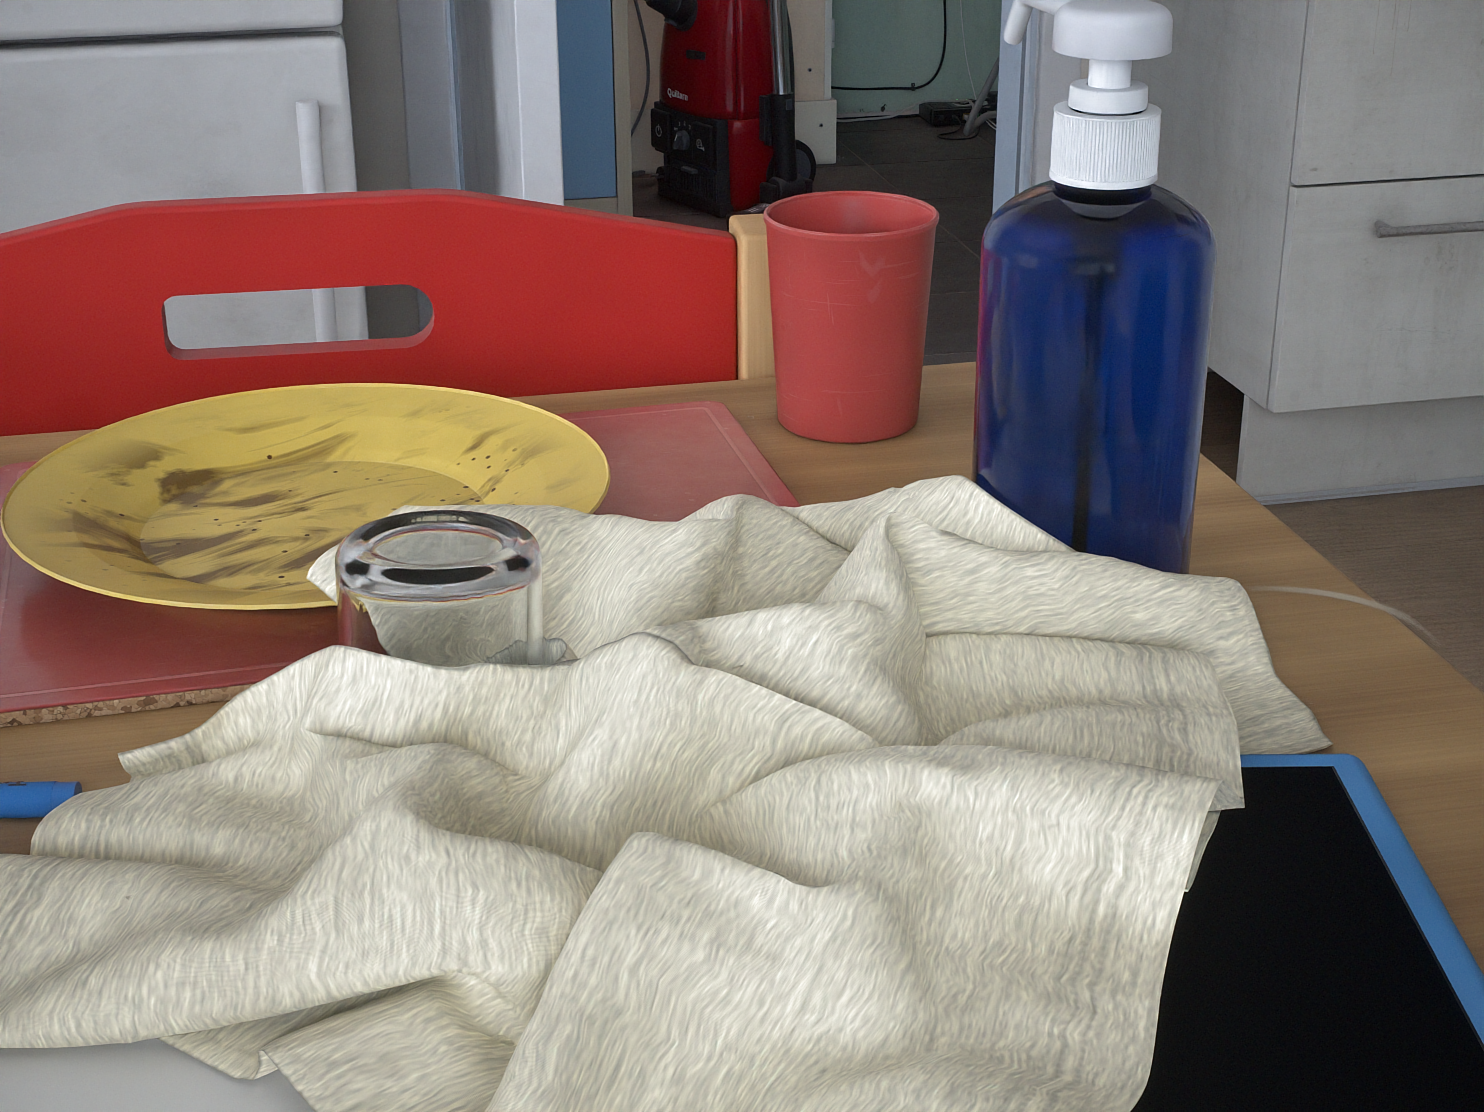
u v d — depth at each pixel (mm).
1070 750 577
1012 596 643
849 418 850
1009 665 633
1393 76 2495
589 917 470
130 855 549
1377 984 492
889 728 581
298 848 544
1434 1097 454
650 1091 459
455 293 961
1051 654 634
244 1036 487
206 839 546
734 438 846
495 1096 439
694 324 985
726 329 989
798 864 511
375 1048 469
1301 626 699
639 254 968
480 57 2421
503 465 785
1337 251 2570
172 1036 487
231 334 2229
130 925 501
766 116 4036
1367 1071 462
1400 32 2475
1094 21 629
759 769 571
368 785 538
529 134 2036
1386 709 645
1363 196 2548
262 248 939
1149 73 2912
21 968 501
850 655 587
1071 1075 455
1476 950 528
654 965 468
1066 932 505
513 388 983
